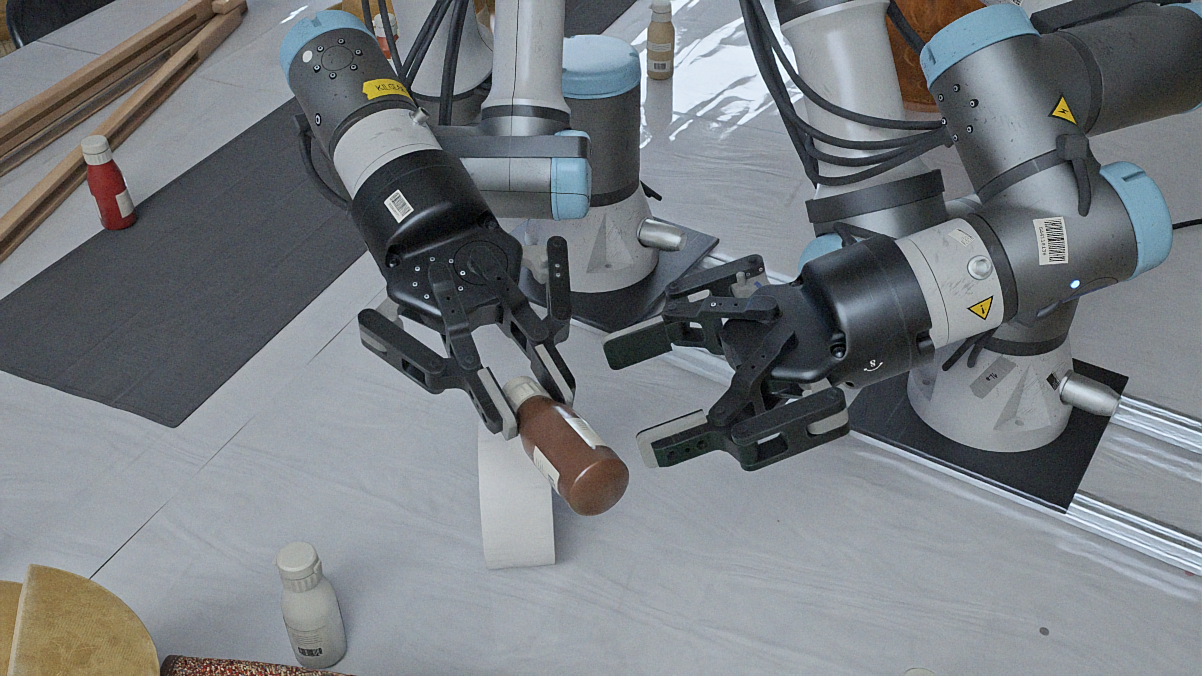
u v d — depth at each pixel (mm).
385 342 627
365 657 776
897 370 604
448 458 927
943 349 886
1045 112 602
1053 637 784
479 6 1525
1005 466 871
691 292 660
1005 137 605
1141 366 1010
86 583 597
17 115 1293
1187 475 905
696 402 978
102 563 840
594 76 943
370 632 793
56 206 1232
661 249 1046
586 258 1035
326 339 1048
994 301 593
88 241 1179
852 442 938
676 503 886
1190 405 970
